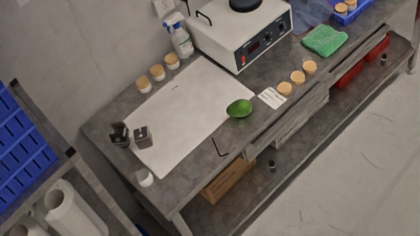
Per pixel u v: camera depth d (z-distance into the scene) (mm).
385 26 2232
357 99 2615
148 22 1876
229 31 1916
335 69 2087
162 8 1853
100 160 2077
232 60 1903
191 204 2270
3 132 1035
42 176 1217
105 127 1845
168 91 1942
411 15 3283
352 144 2731
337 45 2062
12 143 1074
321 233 2456
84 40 1650
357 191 2583
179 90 1946
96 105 1884
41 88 1593
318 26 2133
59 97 1691
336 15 2128
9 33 1352
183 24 2054
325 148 2712
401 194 2581
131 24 1806
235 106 1830
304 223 2481
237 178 2322
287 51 2066
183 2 1975
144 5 1805
